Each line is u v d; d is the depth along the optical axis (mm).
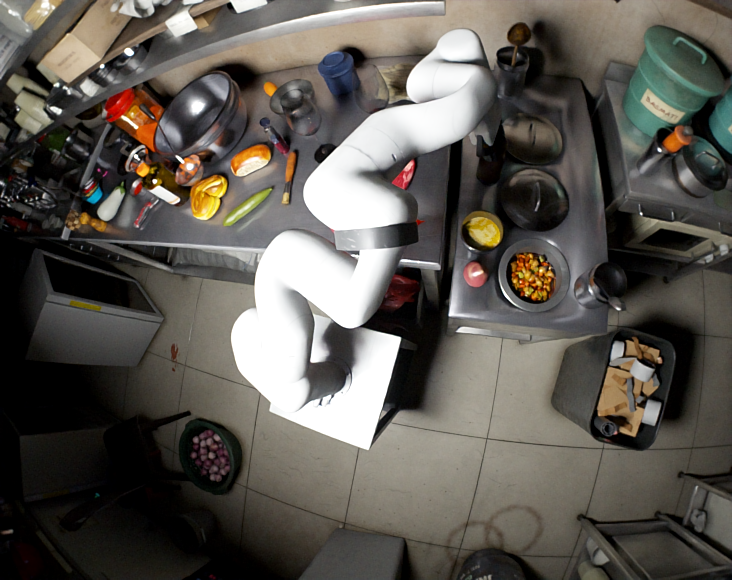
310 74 947
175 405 1784
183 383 1800
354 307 381
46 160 1590
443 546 1220
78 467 1410
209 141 819
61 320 1269
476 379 1379
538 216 701
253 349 517
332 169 355
